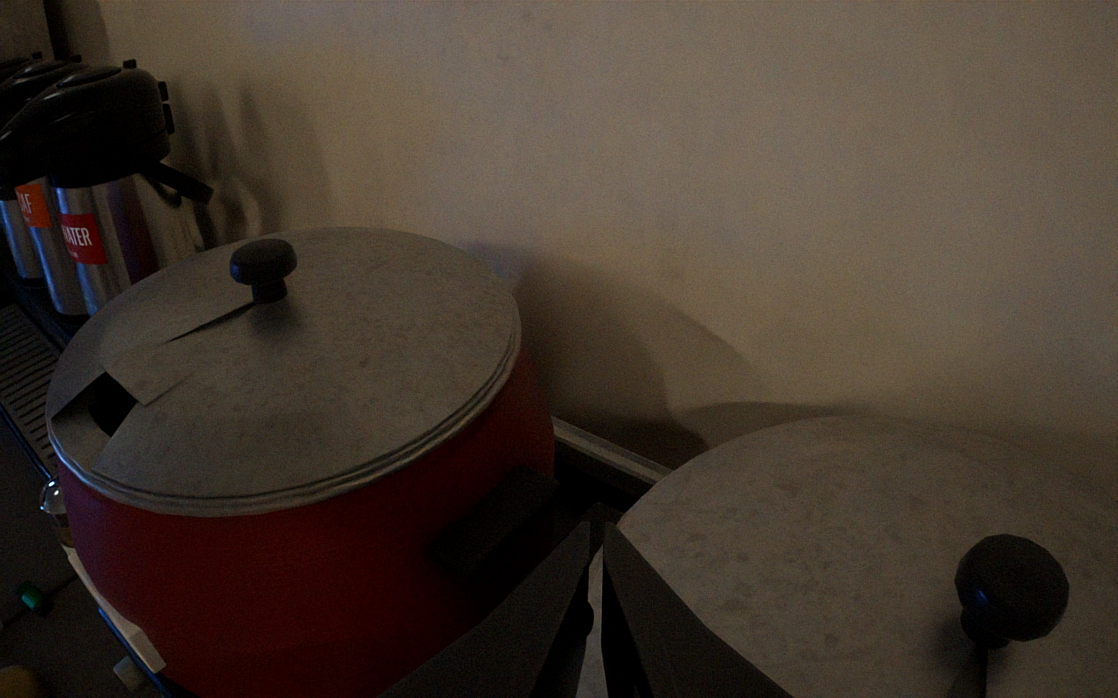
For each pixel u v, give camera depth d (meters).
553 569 0.101
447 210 0.620
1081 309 0.346
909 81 0.353
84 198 0.586
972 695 0.195
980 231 0.366
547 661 0.078
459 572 0.332
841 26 0.361
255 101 0.724
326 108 0.656
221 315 0.387
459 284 0.436
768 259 0.459
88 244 0.610
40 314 0.840
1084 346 0.353
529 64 0.498
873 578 0.238
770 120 0.413
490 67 0.519
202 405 0.324
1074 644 0.203
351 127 0.646
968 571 0.203
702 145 0.449
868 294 0.426
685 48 0.423
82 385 0.343
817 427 0.333
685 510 0.284
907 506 0.270
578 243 0.549
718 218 0.467
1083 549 0.243
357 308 0.399
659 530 0.277
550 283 0.587
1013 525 0.257
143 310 0.400
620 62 0.455
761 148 0.426
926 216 0.382
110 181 0.588
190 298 0.408
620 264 0.535
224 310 0.392
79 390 0.341
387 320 0.391
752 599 0.236
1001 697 0.190
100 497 0.305
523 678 0.073
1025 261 0.356
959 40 0.326
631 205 0.504
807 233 0.433
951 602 0.223
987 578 0.196
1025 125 0.325
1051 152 0.322
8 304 0.935
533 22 0.478
